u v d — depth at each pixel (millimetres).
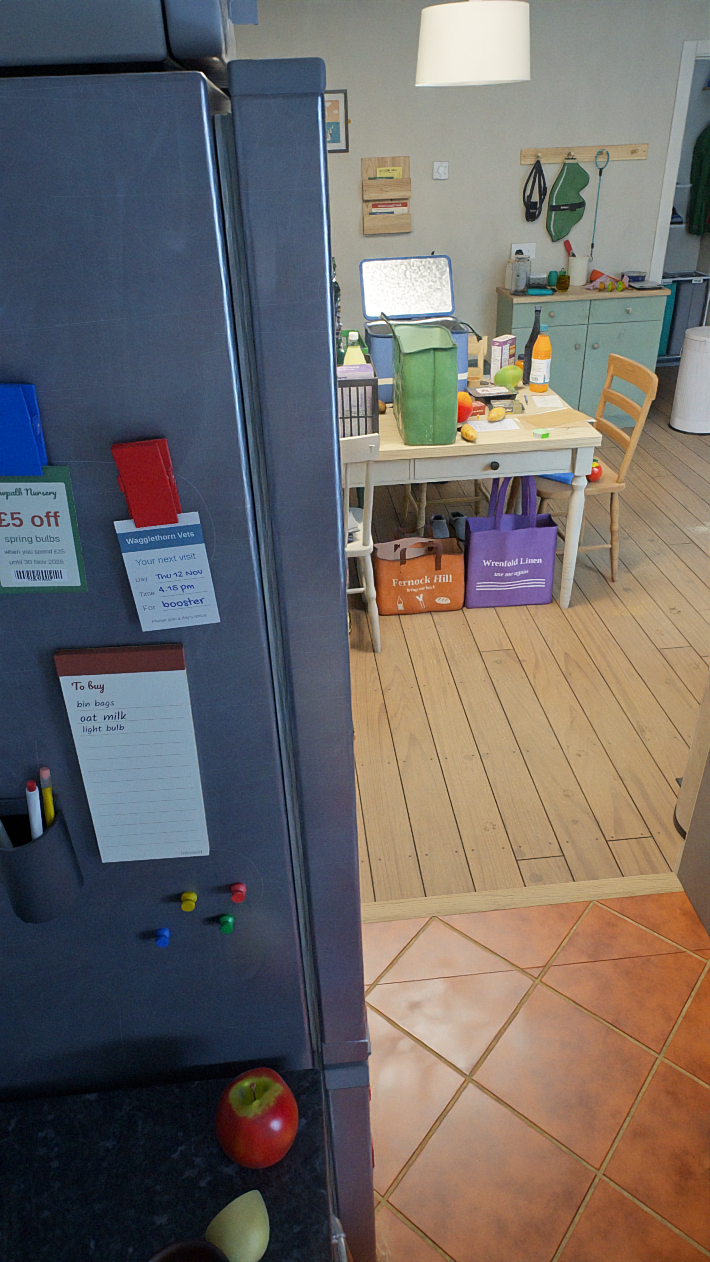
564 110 4645
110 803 654
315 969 807
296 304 478
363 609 3455
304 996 828
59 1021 809
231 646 598
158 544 542
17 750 629
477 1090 1729
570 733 2716
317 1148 788
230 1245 703
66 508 523
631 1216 1523
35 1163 785
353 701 2908
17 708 609
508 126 4661
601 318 4889
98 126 423
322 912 761
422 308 3484
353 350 3031
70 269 457
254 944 775
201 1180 767
